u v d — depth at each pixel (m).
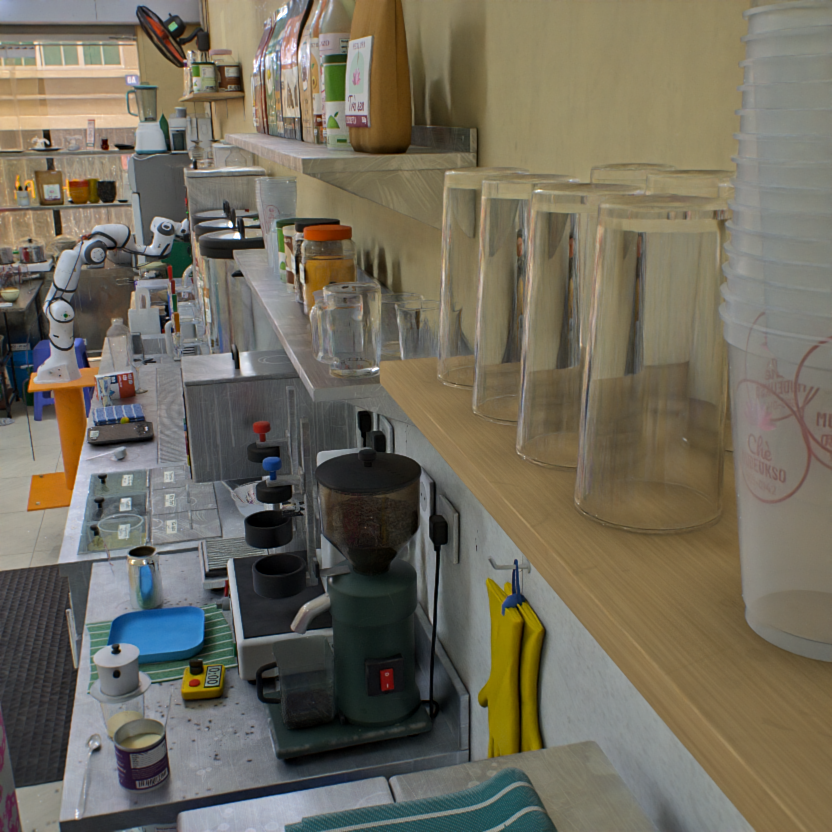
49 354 6.049
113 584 2.112
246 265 2.370
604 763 0.871
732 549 0.436
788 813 0.275
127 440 3.013
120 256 6.973
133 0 6.742
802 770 0.292
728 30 0.705
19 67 10.771
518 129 1.130
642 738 0.928
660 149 0.816
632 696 0.941
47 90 10.883
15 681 3.309
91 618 1.972
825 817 0.272
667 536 0.451
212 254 2.760
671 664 0.348
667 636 0.366
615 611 0.385
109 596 2.060
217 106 6.316
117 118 10.997
